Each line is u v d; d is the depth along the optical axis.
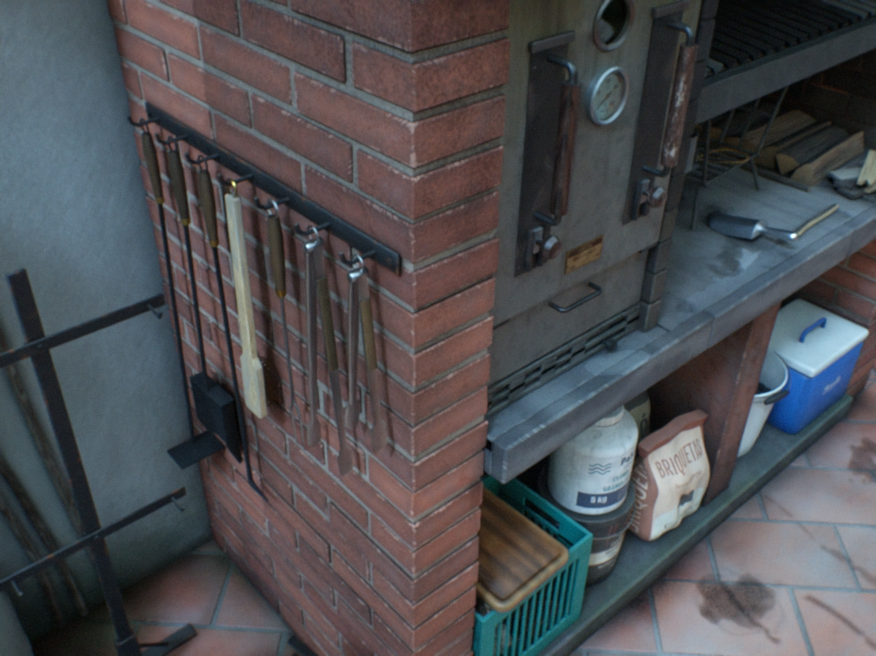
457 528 1.519
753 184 2.257
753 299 1.838
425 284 1.169
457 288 1.218
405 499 1.401
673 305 1.781
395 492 1.419
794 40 1.798
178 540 2.282
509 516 1.926
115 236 1.776
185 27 1.374
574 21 1.162
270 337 1.568
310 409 1.457
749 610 2.200
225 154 1.420
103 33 1.582
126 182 1.740
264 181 1.352
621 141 1.359
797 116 2.504
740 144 2.178
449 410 1.342
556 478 2.014
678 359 1.719
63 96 1.584
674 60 1.354
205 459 2.139
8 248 1.639
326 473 1.615
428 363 1.252
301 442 1.639
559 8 1.131
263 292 1.528
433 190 1.101
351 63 1.080
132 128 1.699
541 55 1.143
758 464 2.522
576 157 1.299
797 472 2.611
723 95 1.594
